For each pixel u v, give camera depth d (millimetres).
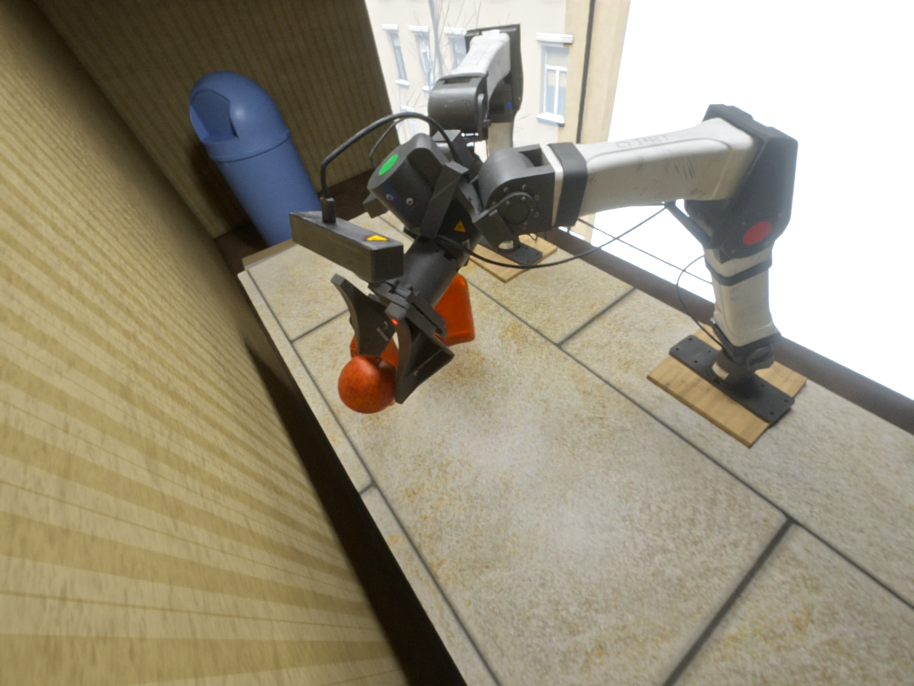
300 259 1110
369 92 3000
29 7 1526
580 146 332
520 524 547
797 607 442
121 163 1274
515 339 786
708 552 492
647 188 333
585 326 783
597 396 670
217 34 2275
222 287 1681
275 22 2408
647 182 329
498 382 720
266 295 1014
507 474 599
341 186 3223
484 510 567
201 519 391
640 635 446
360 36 2741
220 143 1829
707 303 1776
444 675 910
